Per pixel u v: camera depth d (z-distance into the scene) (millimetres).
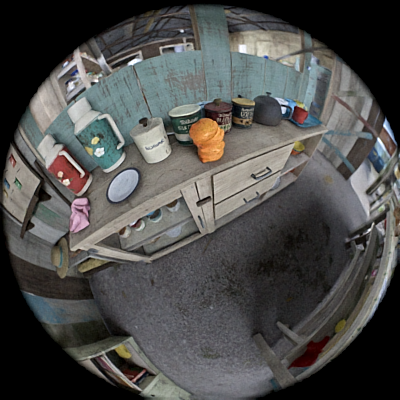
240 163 398
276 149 423
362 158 593
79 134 226
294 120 495
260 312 658
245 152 380
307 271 734
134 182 354
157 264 925
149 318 693
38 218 315
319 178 1141
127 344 454
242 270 846
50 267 381
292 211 1007
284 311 614
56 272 427
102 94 236
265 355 269
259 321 618
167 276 874
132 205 329
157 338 589
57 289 331
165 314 717
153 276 878
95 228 307
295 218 972
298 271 756
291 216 987
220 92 471
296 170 1040
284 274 772
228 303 735
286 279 749
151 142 325
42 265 289
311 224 917
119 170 414
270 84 472
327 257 734
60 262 439
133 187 343
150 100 380
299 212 989
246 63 328
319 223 904
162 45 1281
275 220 993
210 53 257
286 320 563
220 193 496
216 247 952
